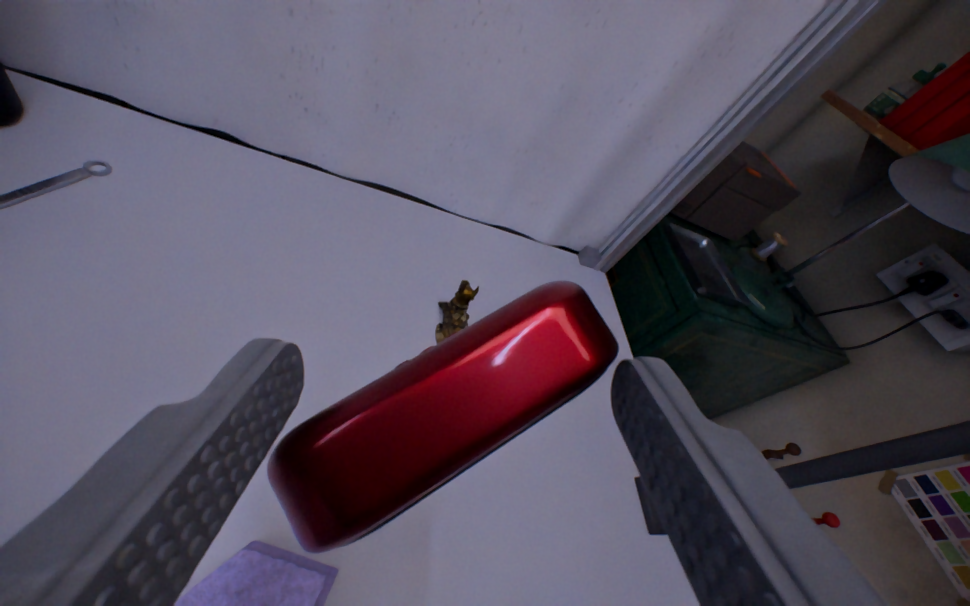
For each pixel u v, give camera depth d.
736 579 0.056
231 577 0.248
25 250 0.322
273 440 0.088
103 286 0.331
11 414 0.260
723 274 0.774
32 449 0.254
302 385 0.100
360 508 0.078
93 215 0.364
